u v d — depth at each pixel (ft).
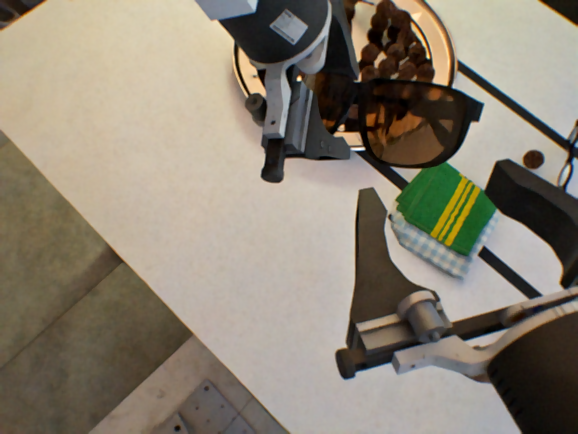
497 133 2.259
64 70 2.303
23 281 4.520
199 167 2.140
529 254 2.046
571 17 3.633
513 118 2.293
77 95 2.254
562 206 0.790
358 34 2.440
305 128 0.860
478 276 2.003
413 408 1.807
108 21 2.419
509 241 2.064
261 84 2.258
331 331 1.900
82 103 2.239
